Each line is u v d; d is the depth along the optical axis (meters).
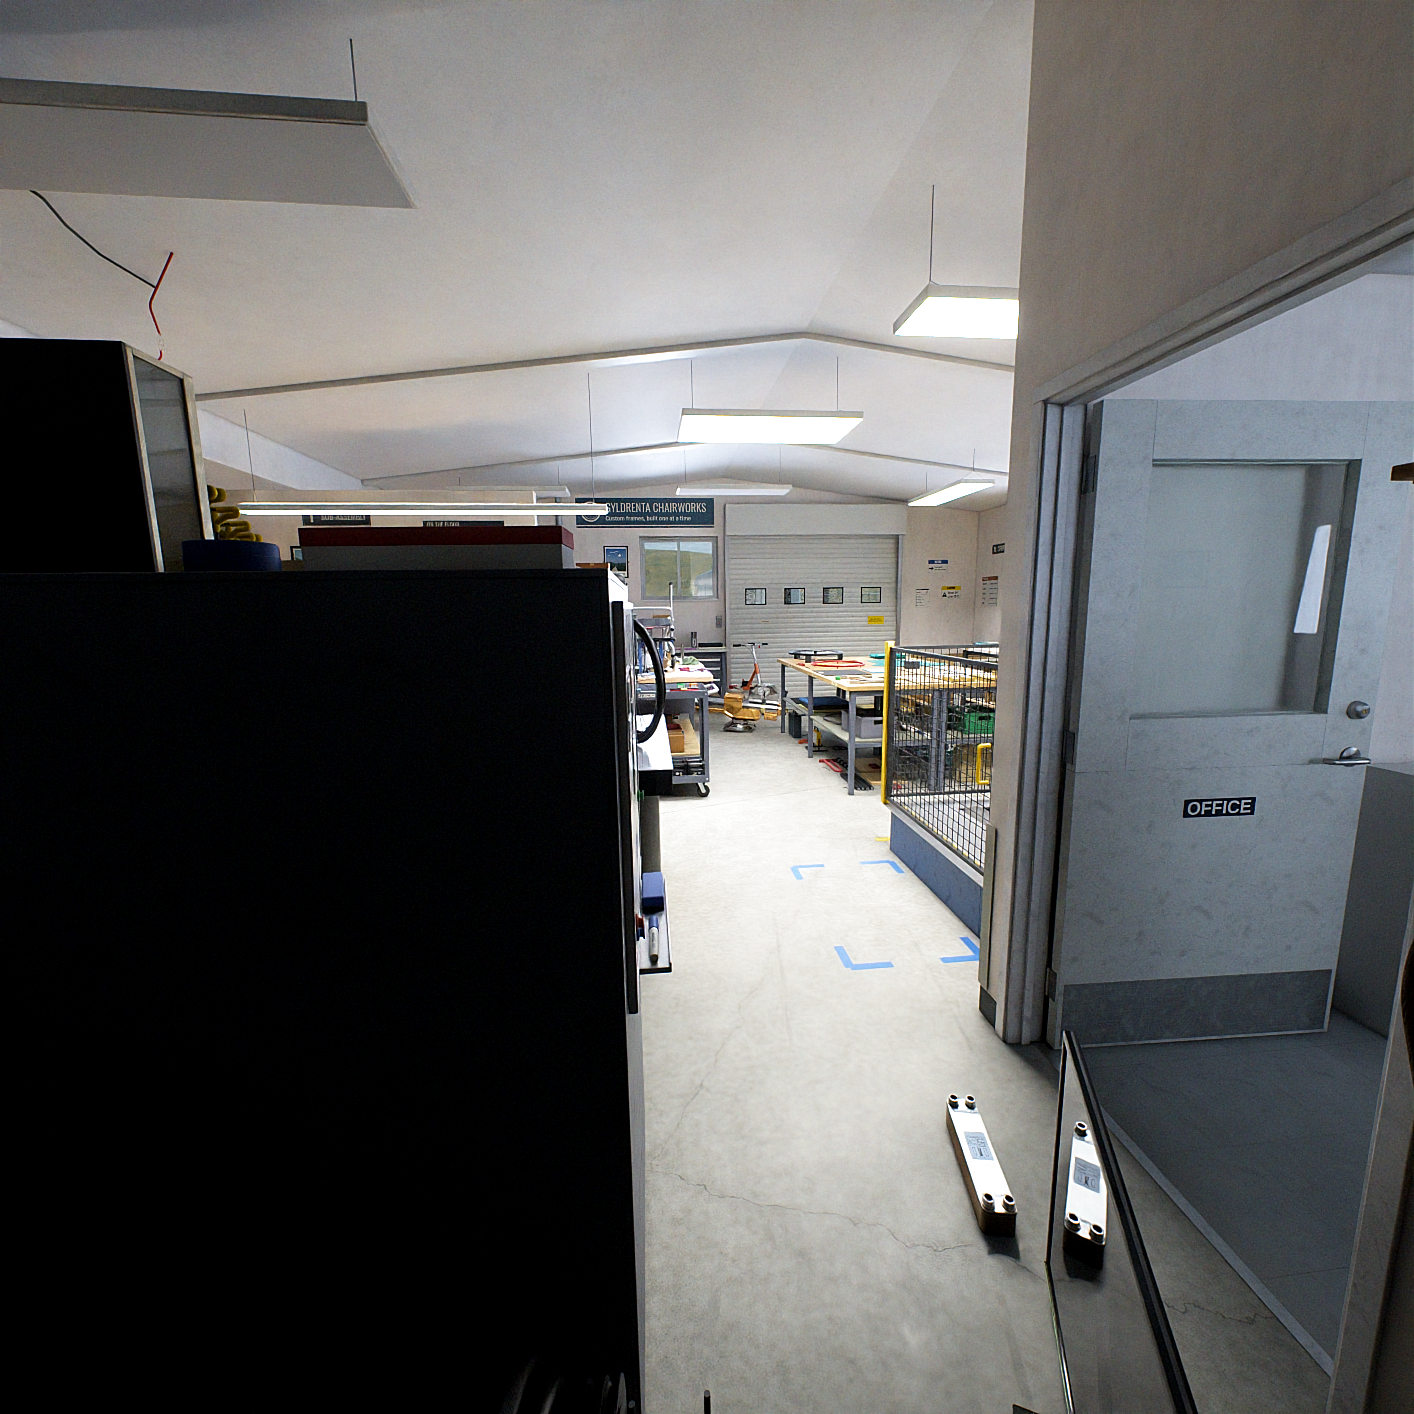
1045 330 1.753
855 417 4.094
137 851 0.750
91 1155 0.800
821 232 2.897
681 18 1.739
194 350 3.180
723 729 7.199
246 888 0.771
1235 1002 2.034
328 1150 0.834
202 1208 0.827
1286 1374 1.169
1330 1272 1.344
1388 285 1.866
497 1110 0.851
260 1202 0.835
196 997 0.784
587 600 0.763
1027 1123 1.740
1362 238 0.982
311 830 0.769
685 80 1.948
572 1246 0.896
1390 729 2.098
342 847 0.776
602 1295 0.913
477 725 0.771
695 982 2.416
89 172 1.712
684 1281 1.346
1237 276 1.176
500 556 0.812
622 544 8.461
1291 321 1.850
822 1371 1.184
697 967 2.516
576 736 0.786
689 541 8.685
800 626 8.844
